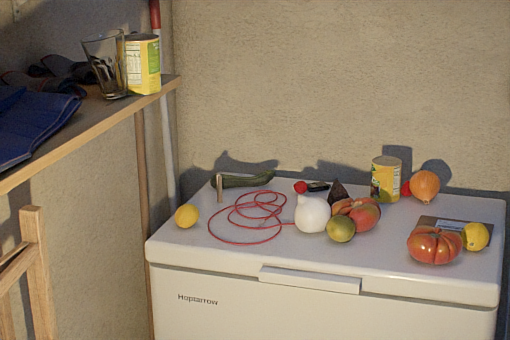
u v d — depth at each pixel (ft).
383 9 6.895
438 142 7.153
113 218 6.761
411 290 5.567
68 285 6.128
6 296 5.051
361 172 7.473
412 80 7.032
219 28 7.406
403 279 5.559
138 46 4.736
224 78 7.562
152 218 7.534
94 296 6.558
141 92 4.836
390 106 7.174
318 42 7.171
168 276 6.157
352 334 5.845
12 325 5.149
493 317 5.500
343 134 7.399
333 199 6.517
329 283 5.614
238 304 6.052
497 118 6.917
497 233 6.153
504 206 6.673
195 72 7.630
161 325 6.340
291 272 5.736
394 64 7.032
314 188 7.003
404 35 6.918
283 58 7.321
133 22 6.743
